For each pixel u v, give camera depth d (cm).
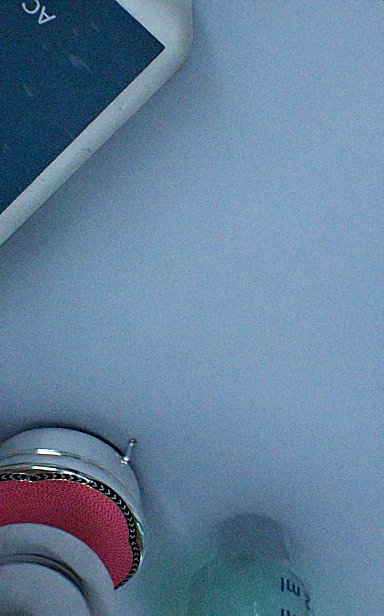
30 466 29.9
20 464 30.0
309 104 26.1
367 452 32.5
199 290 29.4
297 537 34.9
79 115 23.0
